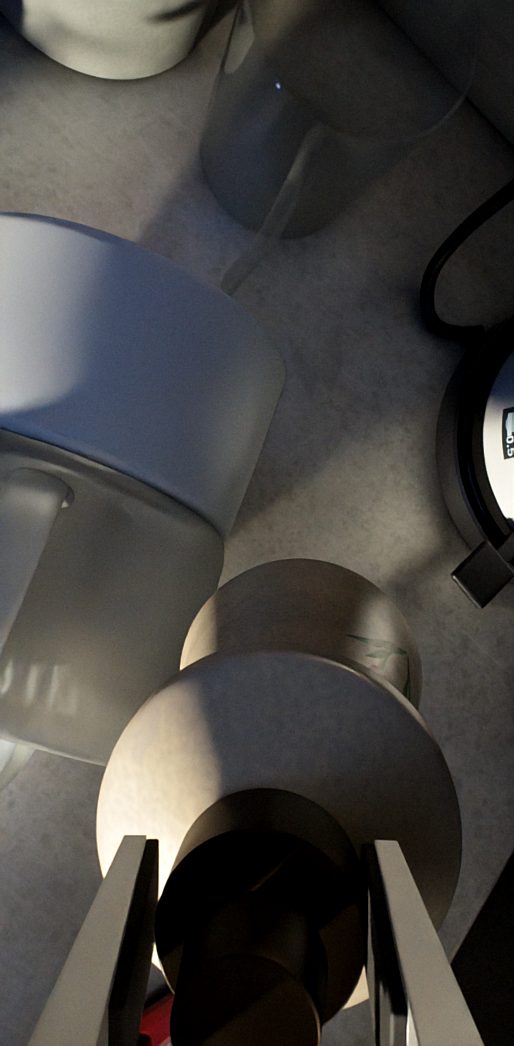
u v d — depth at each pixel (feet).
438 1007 0.350
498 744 1.678
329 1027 1.544
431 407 1.691
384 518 1.645
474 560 1.542
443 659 1.659
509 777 1.679
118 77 1.533
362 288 1.666
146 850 0.445
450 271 1.723
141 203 1.554
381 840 0.455
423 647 1.649
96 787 1.459
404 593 1.646
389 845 0.451
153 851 0.445
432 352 1.700
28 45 1.518
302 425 1.611
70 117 1.529
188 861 0.431
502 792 1.673
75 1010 0.345
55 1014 0.343
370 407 1.653
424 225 1.714
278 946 0.370
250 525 1.568
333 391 1.634
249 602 0.780
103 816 0.540
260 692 0.514
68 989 0.355
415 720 0.525
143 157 1.561
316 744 0.497
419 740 0.520
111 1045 0.358
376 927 0.398
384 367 1.668
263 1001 0.361
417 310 1.697
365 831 0.487
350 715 0.510
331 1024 1.545
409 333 1.688
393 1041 0.357
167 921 0.434
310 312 1.632
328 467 1.620
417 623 1.649
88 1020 0.341
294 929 0.386
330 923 0.427
